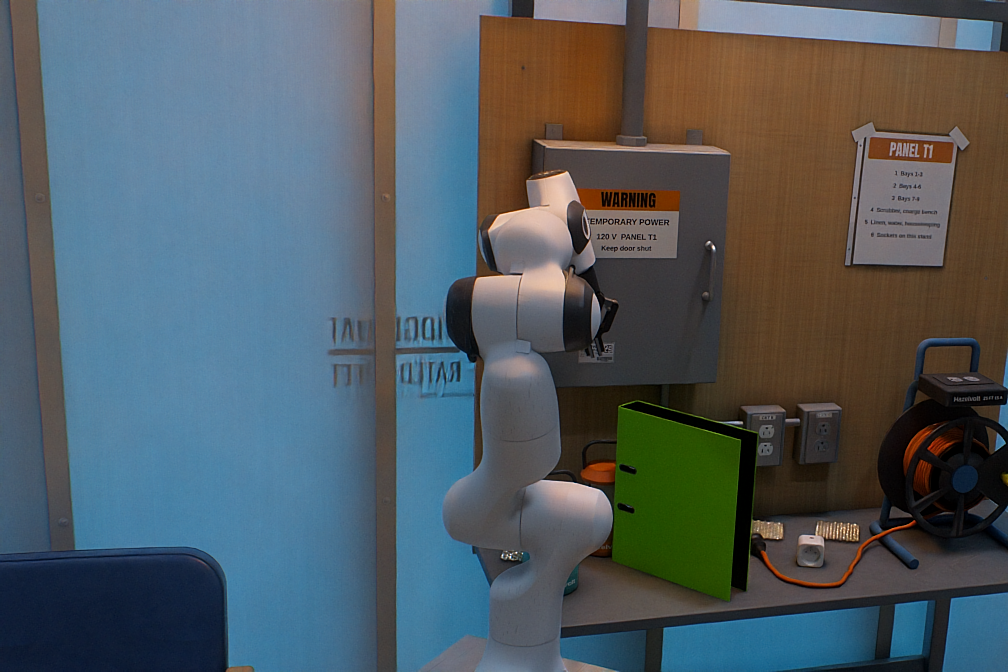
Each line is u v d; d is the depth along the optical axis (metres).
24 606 2.348
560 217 2.228
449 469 2.754
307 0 2.415
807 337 2.865
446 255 2.631
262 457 2.609
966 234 2.938
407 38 2.494
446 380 2.700
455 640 2.863
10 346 2.393
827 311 2.865
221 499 2.603
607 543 2.652
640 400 2.764
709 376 2.678
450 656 2.286
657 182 2.528
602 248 2.524
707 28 2.697
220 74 2.397
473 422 2.746
